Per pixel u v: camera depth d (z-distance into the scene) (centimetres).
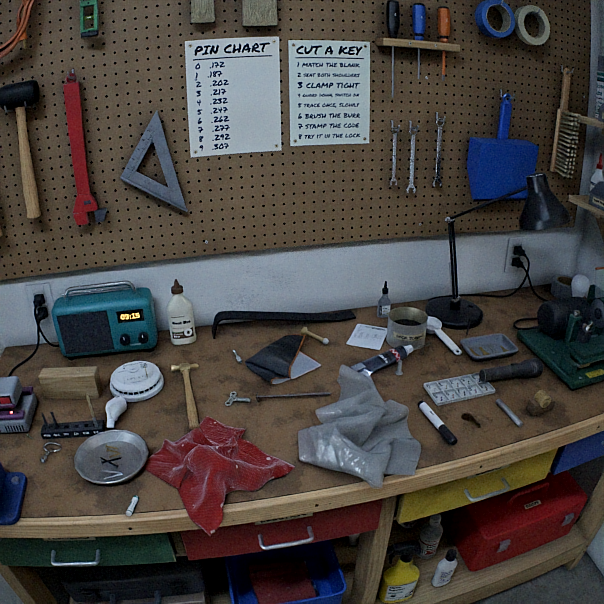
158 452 91.3
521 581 134.6
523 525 126.6
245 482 81.7
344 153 120.9
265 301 136.7
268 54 106.3
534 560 132.7
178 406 104.5
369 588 110.3
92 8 92.4
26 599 89.8
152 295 128.9
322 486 83.9
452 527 144.9
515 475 98.7
